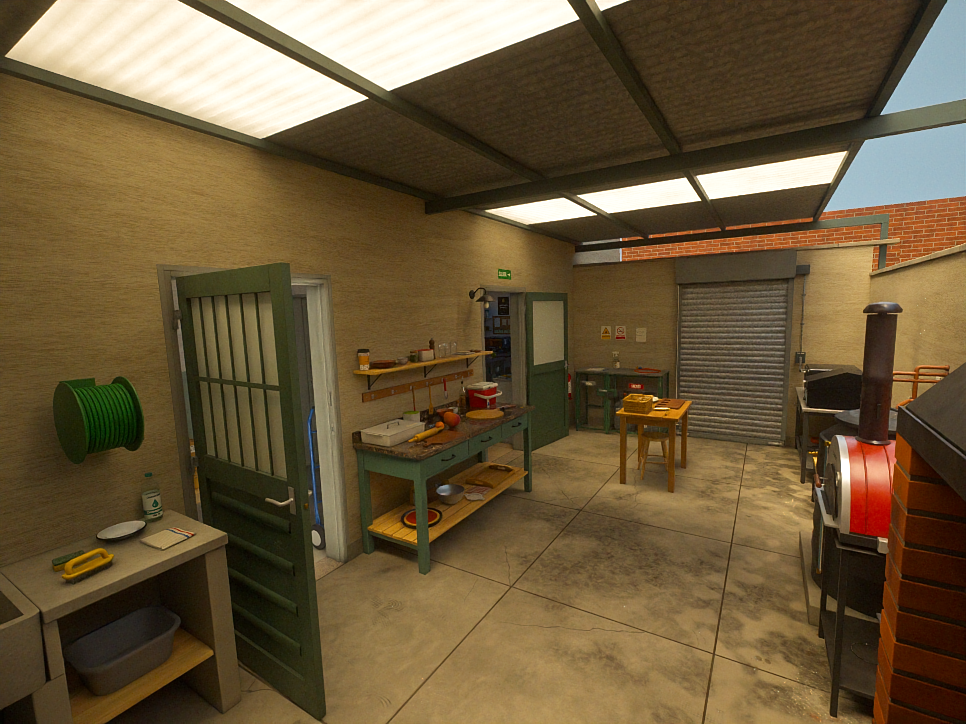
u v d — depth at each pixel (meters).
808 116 2.521
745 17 1.638
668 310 6.343
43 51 1.697
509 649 2.456
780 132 2.732
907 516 0.878
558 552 3.420
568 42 1.752
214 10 1.419
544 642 2.500
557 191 3.340
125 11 1.490
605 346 6.872
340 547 3.354
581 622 2.651
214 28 1.606
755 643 2.449
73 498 2.015
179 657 2.028
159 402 2.286
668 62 1.925
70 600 1.594
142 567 1.789
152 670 1.957
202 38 1.658
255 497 2.156
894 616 0.919
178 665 1.981
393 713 2.084
